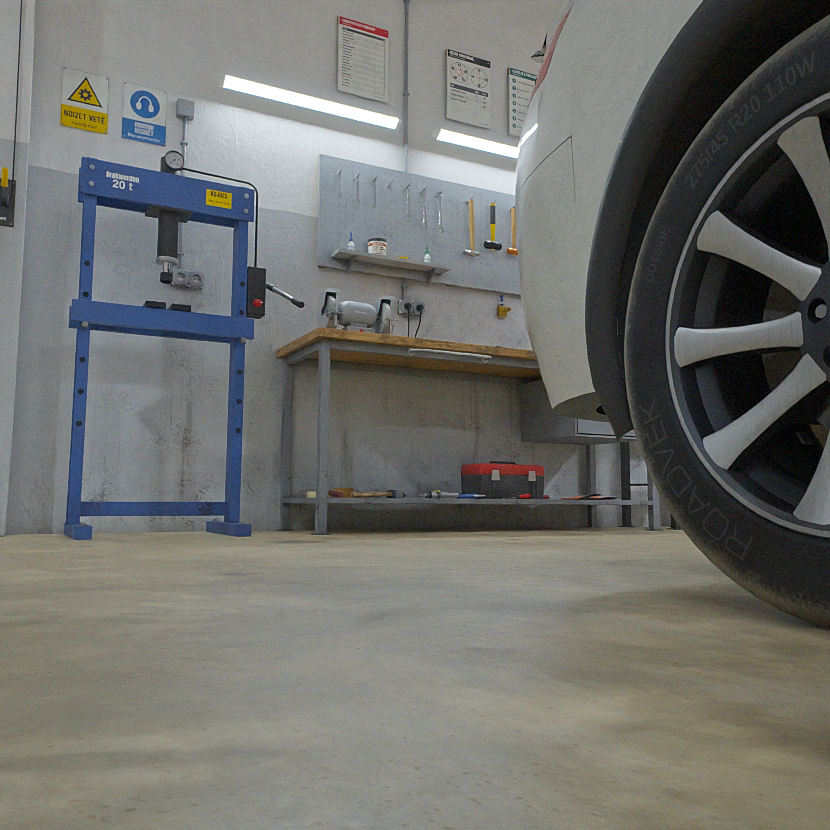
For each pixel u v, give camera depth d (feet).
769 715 1.869
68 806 1.294
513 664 2.404
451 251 14.892
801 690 2.125
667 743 1.639
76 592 4.239
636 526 16.436
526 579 5.027
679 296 3.873
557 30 5.573
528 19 16.436
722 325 3.921
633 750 1.589
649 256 4.023
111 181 11.068
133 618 3.309
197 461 12.540
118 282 12.270
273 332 13.309
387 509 13.936
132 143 12.576
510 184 15.832
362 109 14.072
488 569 5.743
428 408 14.502
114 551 7.591
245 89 13.215
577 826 1.218
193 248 12.843
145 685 2.119
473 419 14.914
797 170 3.413
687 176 3.831
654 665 2.415
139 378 12.269
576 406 5.347
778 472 3.562
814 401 3.439
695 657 2.549
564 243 4.844
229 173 13.238
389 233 14.333
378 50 14.666
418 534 11.680
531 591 4.357
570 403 5.187
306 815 1.252
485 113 15.623
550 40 5.726
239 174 13.314
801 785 1.413
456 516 14.546
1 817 1.254
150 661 2.431
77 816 1.254
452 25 15.564
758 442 3.544
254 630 3.004
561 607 3.709
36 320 11.704
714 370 3.872
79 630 3.010
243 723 1.759
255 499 12.897
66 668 2.336
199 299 12.805
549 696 2.016
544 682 2.170
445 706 1.909
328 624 3.153
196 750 1.572
